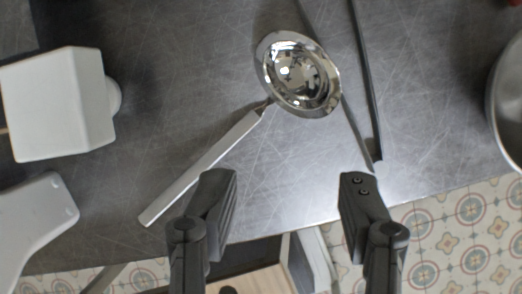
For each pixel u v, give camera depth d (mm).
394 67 306
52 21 341
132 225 367
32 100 249
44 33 345
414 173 319
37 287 1516
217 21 320
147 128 347
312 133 326
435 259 1239
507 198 1162
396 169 321
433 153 314
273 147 333
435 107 307
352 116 290
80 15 336
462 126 306
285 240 601
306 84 311
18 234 284
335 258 1290
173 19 325
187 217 111
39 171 373
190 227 106
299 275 1050
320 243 1148
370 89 301
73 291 1485
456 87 301
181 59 331
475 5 285
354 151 324
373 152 322
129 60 337
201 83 332
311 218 340
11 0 266
